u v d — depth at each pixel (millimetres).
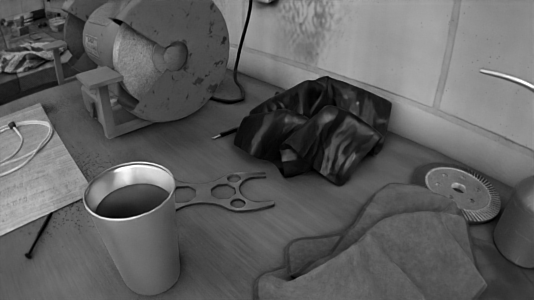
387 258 277
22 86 845
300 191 404
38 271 277
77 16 557
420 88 491
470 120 445
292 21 632
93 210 238
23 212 345
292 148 412
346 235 323
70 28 572
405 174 438
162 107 436
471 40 401
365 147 411
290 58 673
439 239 294
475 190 391
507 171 421
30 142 490
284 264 308
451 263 278
